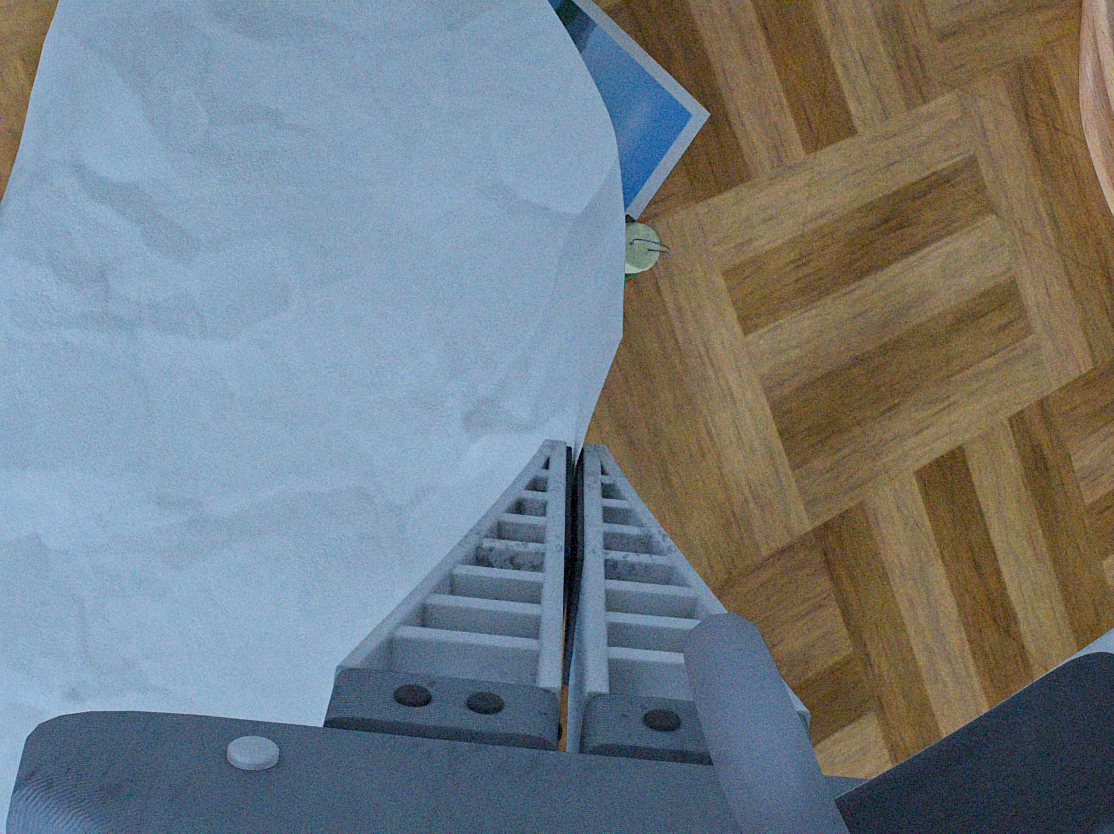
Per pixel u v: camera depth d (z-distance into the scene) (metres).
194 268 0.396
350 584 0.360
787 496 0.538
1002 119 0.573
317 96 0.401
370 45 0.401
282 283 0.389
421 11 0.400
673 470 0.520
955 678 0.569
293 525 0.372
